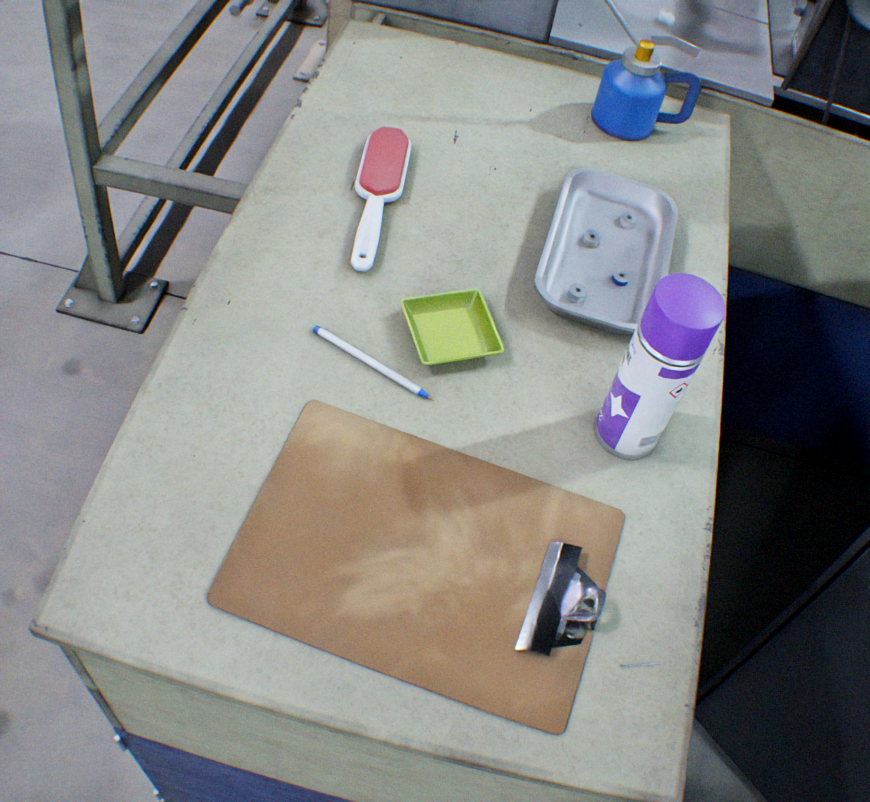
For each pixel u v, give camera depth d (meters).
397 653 0.777
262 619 0.778
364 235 1.027
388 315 0.987
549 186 1.137
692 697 0.788
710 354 1.016
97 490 0.828
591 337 1.006
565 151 1.181
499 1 1.304
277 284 0.993
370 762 0.842
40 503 1.780
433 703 0.759
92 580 0.778
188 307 0.960
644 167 1.185
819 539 1.966
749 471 2.045
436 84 1.229
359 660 0.769
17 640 1.614
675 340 0.777
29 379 1.940
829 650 1.270
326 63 1.229
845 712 1.295
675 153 1.212
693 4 1.463
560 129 1.206
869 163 1.354
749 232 1.527
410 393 0.934
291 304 0.979
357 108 1.179
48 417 1.893
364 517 0.846
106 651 0.745
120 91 2.522
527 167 1.152
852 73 1.300
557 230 1.059
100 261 1.958
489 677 0.775
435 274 1.029
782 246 1.532
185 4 2.810
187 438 0.872
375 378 0.939
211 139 2.440
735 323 1.700
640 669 0.798
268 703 0.741
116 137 1.815
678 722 0.773
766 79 1.360
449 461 0.891
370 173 1.077
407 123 1.173
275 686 0.750
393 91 1.209
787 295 1.613
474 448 0.907
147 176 1.734
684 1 1.465
